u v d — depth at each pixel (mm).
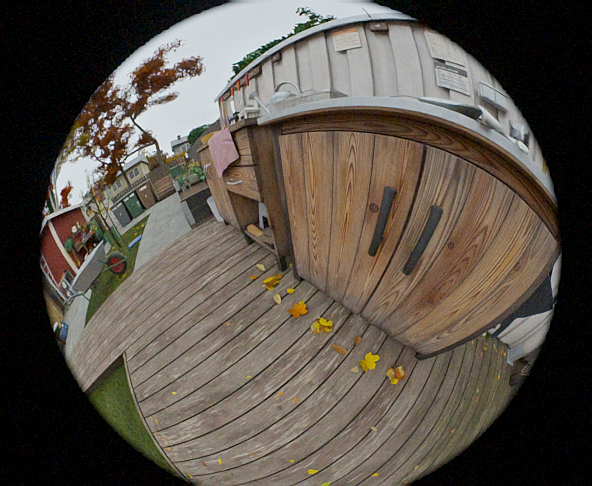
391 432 207
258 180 572
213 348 614
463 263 196
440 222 211
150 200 3366
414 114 122
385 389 405
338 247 487
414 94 240
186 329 680
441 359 410
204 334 671
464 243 181
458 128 80
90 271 501
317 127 300
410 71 157
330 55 282
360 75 311
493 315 130
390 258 378
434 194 195
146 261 1213
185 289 917
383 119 189
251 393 450
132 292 855
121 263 1061
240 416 359
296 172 426
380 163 245
